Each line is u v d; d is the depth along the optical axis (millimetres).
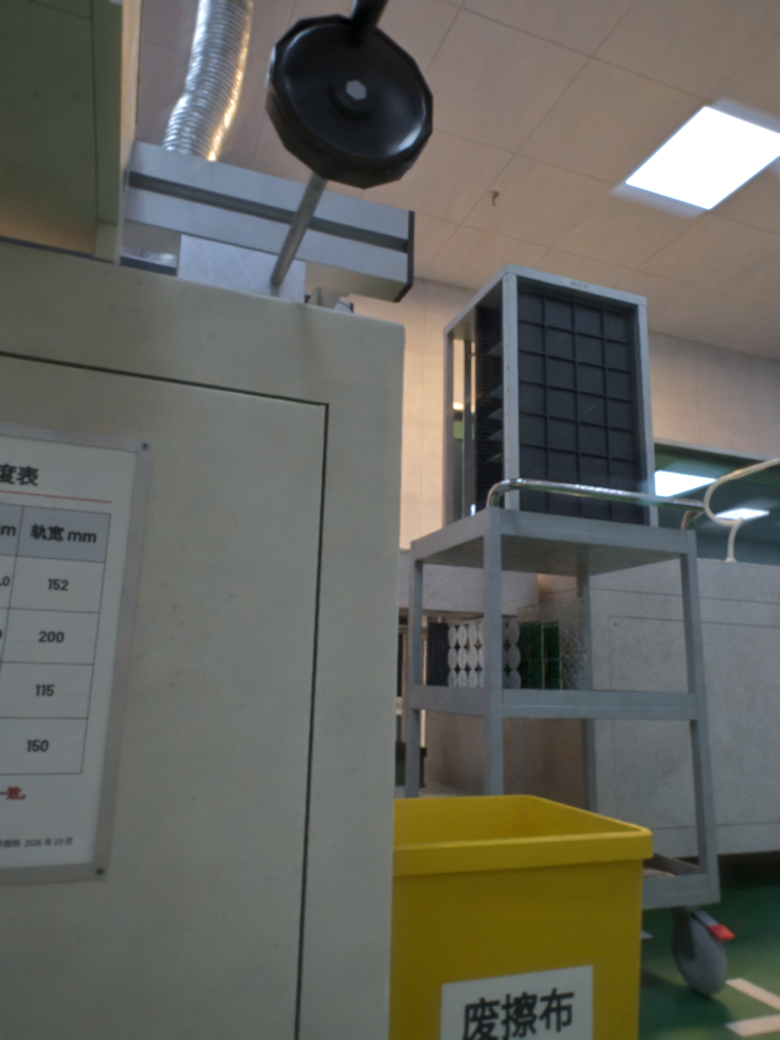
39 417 383
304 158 329
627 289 4994
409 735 1580
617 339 1599
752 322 5394
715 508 6657
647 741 1911
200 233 481
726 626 2080
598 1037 653
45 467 379
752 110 3421
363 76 343
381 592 431
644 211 4169
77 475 384
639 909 687
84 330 400
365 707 414
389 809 407
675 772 1922
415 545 1665
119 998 344
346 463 440
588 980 657
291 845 385
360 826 400
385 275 525
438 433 4749
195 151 2363
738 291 4980
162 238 484
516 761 1985
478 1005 618
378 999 385
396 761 2188
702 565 2093
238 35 2567
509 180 3944
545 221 4284
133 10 339
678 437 5472
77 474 384
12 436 376
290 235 439
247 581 405
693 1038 1140
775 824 2003
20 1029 329
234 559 404
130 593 380
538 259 4670
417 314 4873
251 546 409
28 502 373
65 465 382
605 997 661
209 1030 355
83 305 403
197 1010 355
